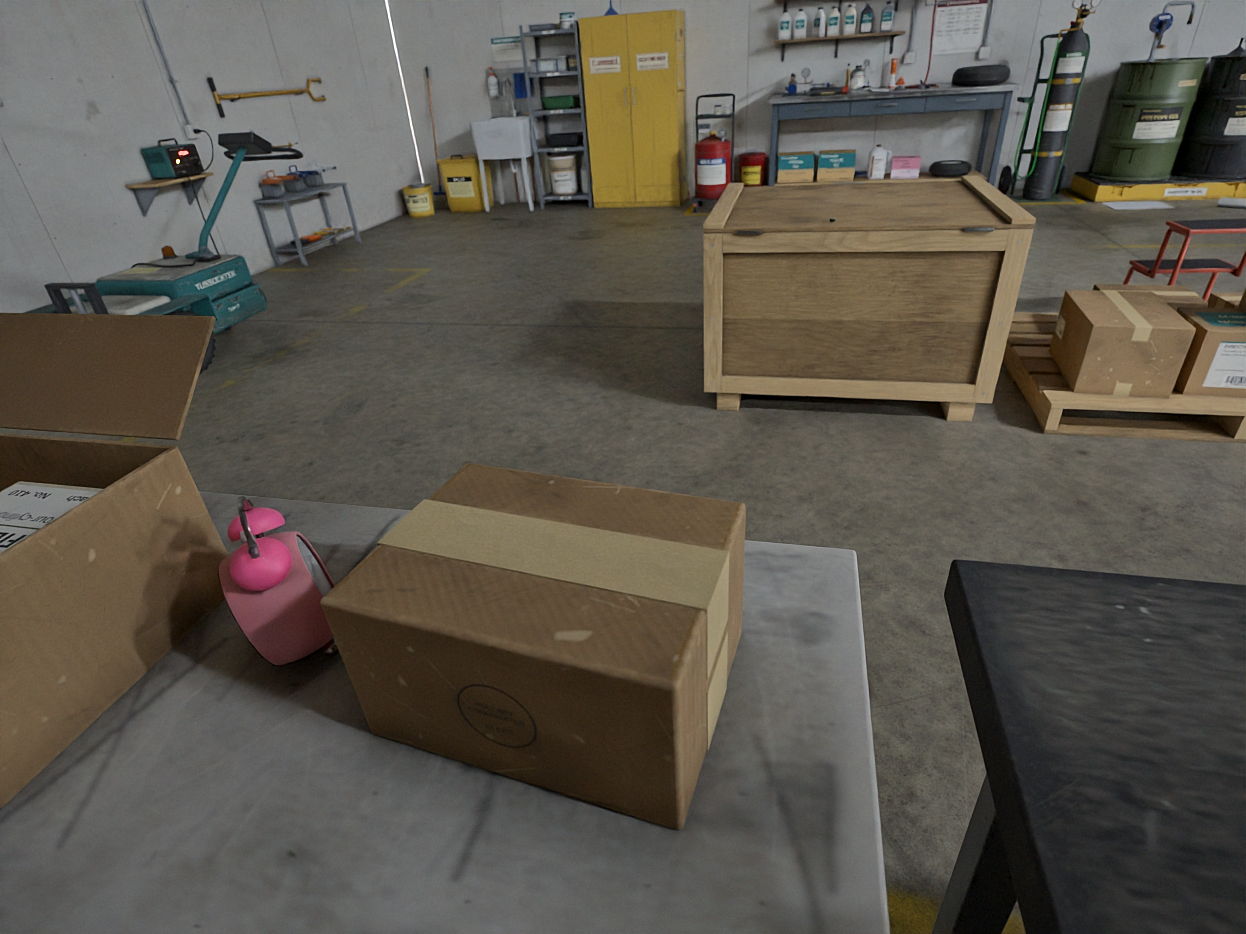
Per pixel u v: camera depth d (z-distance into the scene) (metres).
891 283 2.387
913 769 1.361
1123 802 0.347
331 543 0.588
